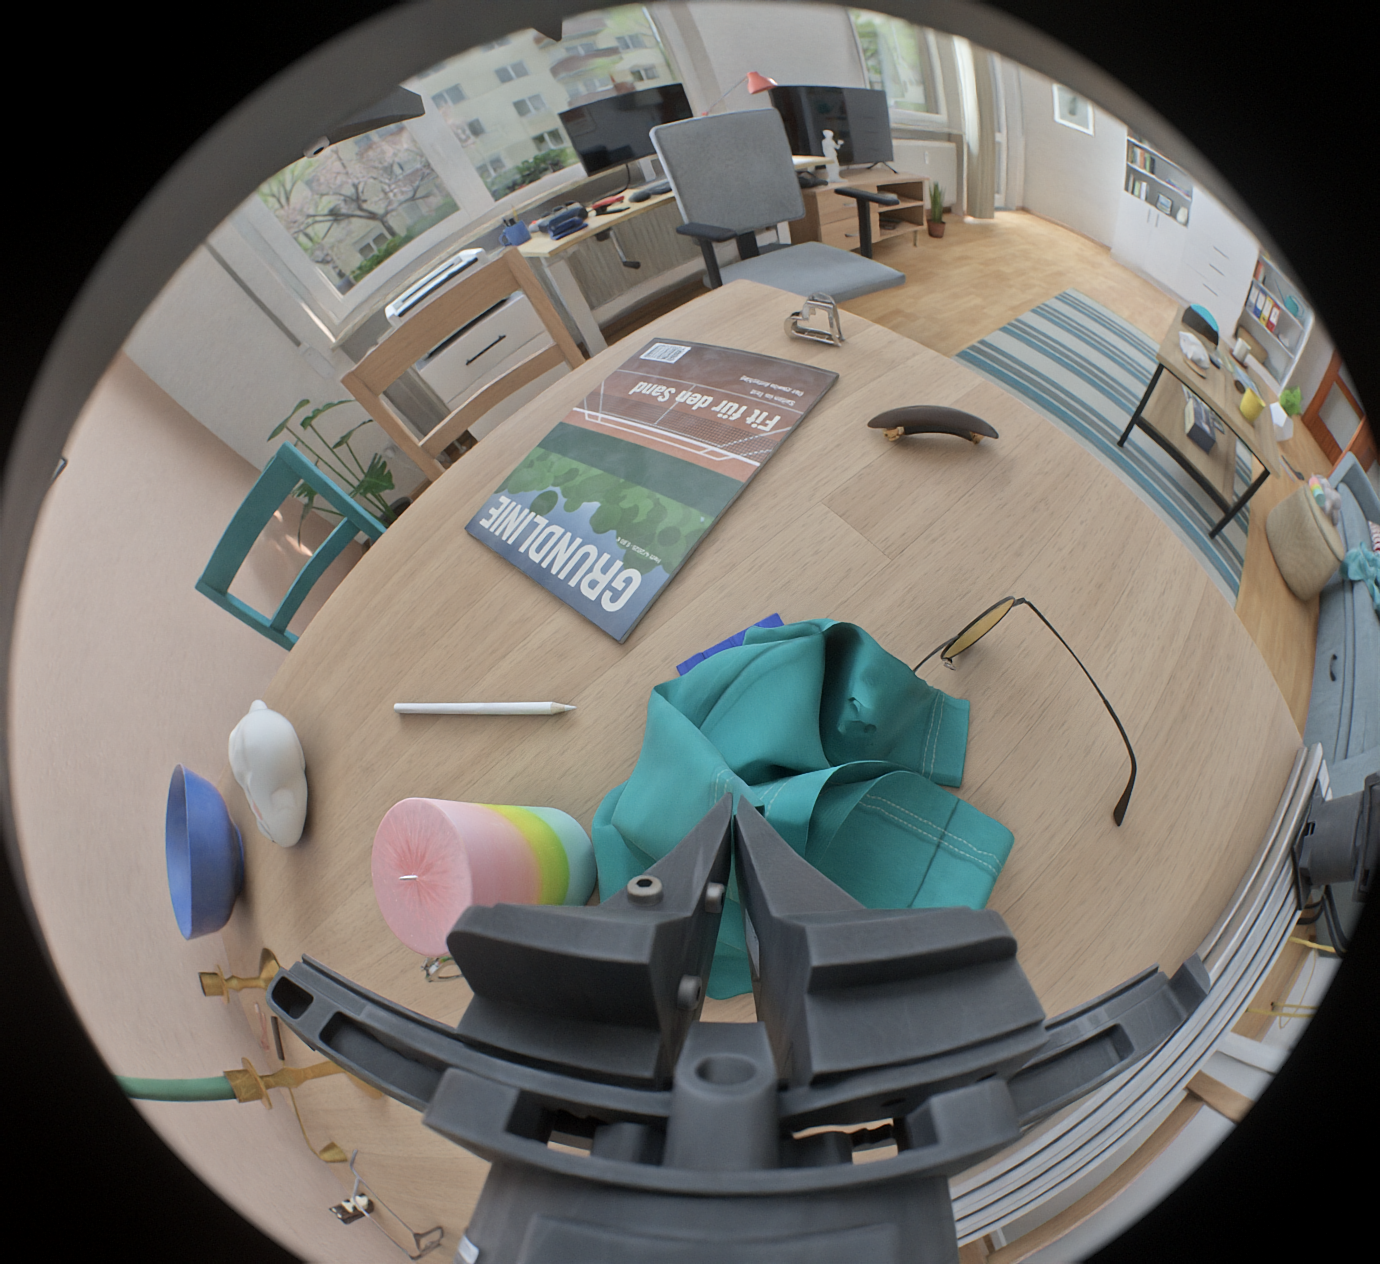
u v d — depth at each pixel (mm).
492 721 267
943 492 239
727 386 314
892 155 1094
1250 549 619
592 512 299
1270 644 520
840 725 170
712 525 270
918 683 162
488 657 286
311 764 313
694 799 140
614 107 632
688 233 734
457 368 1042
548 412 376
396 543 377
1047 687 185
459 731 272
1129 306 1109
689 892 70
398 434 563
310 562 610
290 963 246
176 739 413
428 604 325
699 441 297
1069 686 180
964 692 198
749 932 82
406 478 1601
